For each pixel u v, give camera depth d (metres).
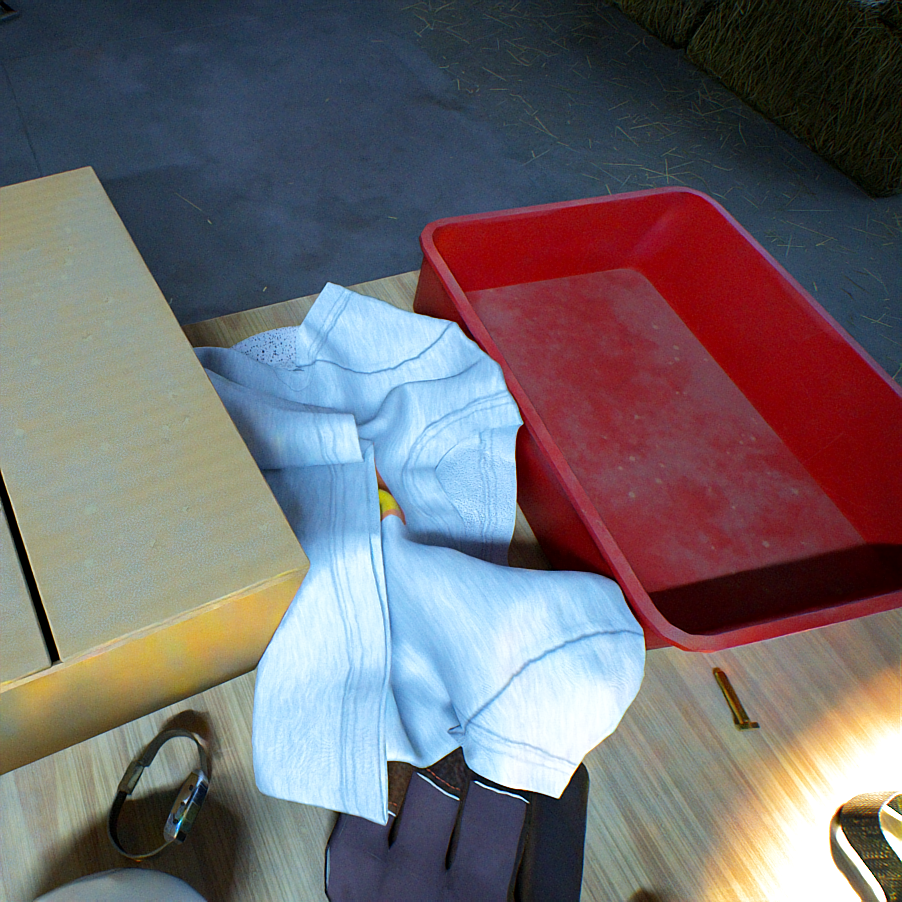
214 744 0.357
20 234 0.316
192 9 2.508
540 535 0.411
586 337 0.503
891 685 0.373
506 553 0.409
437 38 2.401
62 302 0.293
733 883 0.323
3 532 0.235
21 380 0.270
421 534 0.385
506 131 2.102
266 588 0.230
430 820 0.314
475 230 0.481
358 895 0.291
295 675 0.356
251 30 2.427
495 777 0.291
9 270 0.304
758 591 0.398
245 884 0.323
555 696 0.301
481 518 0.401
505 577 0.316
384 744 0.312
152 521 0.237
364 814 0.308
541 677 0.302
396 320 0.465
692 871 0.326
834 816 0.339
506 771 0.290
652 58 2.333
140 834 0.335
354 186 1.954
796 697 0.369
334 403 0.443
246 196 1.928
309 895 0.321
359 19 2.472
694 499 0.430
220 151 2.041
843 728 0.361
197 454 0.252
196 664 0.295
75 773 0.349
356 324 0.471
